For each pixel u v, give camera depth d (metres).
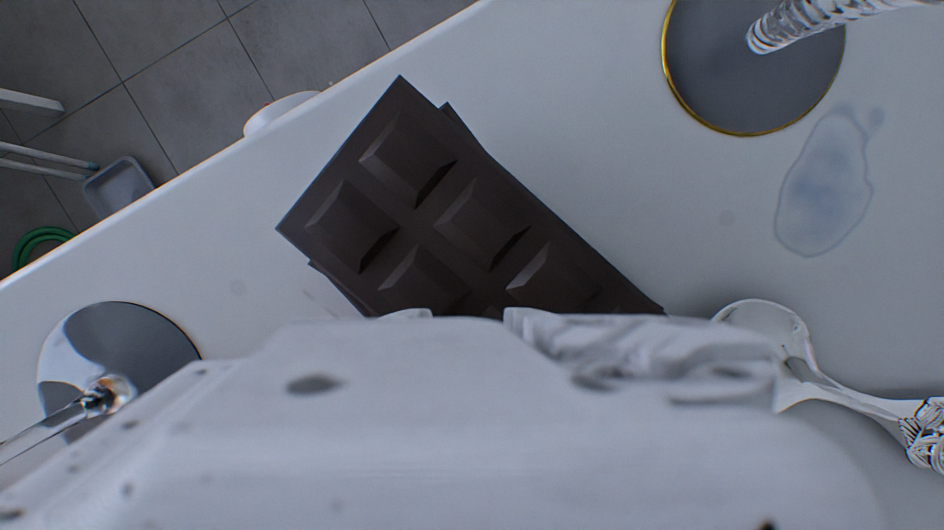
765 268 0.204
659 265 0.205
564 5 0.191
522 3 0.191
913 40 0.191
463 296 0.156
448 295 0.154
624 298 0.156
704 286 0.206
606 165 0.199
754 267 0.204
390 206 0.154
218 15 1.144
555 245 0.154
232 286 0.209
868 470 0.216
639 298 0.156
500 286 0.157
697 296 0.206
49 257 0.209
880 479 0.216
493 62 0.195
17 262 1.221
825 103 0.195
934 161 0.197
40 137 1.189
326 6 1.137
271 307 0.210
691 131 0.197
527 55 0.194
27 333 0.213
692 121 0.196
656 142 0.198
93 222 1.216
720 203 0.201
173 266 0.208
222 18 1.144
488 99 0.197
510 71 0.195
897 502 0.218
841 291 0.205
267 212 0.204
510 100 0.196
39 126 1.185
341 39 1.147
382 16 1.138
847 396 0.206
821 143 0.197
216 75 1.162
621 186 0.200
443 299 0.154
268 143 0.200
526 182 0.201
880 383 0.210
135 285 0.209
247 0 1.138
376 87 0.197
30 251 1.221
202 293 0.209
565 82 0.195
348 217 0.151
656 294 0.206
